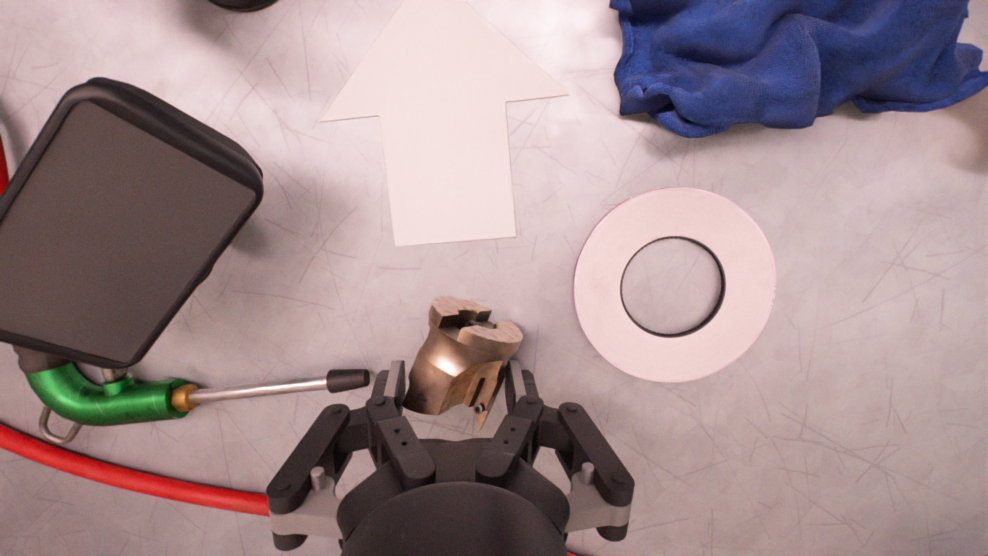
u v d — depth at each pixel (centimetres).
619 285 28.6
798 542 31.2
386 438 21.2
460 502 15.3
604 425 30.9
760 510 31.0
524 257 29.4
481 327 26.5
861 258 27.7
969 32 25.3
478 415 28.1
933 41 21.9
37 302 22.7
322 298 30.9
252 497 33.2
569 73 27.3
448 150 28.5
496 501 15.7
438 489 15.8
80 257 22.4
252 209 23.9
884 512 30.3
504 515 15.3
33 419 34.5
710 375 29.7
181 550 35.4
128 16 28.8
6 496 35.9
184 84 29.2
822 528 30.9
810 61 22.3
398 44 27.6
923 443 29.3
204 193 22.8
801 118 23.8
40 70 29.8
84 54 29.4
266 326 31.6
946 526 30.2
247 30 28.3
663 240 28.5
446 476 20.1
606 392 30.5
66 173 20.4
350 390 31.9
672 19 24.4
